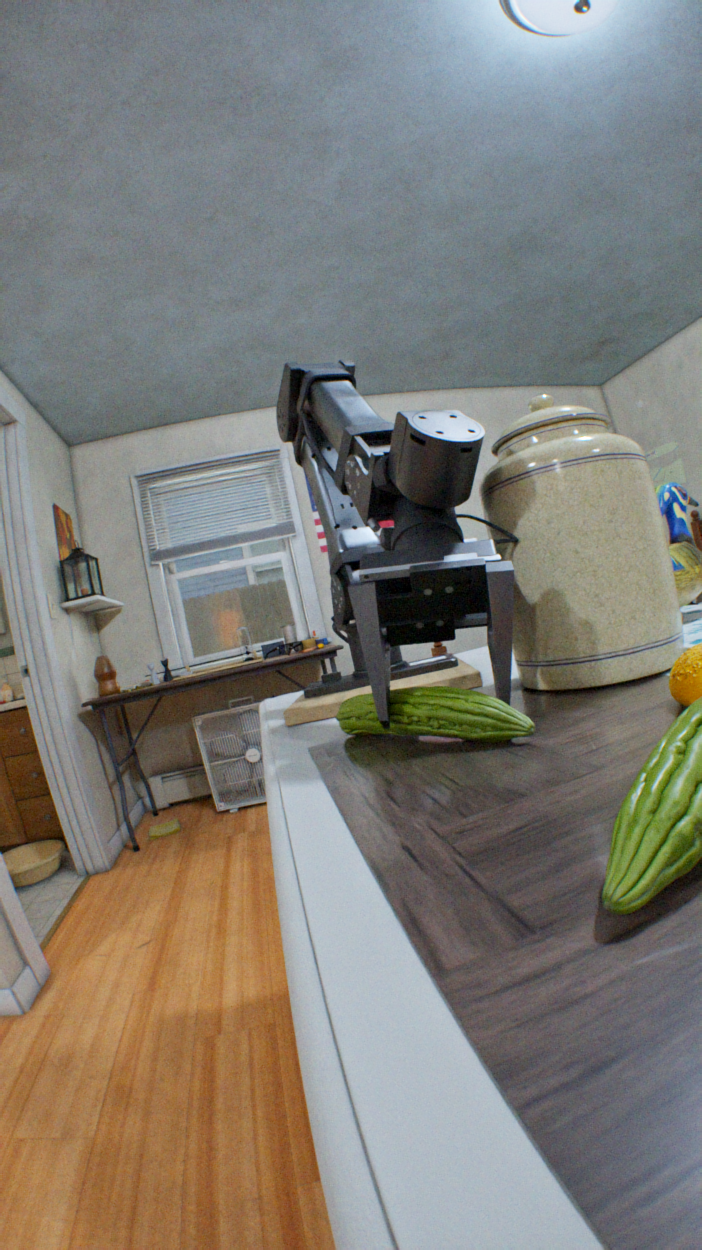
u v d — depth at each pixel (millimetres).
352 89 896
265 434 2937
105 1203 455
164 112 843
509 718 302
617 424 3438
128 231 1251
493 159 1220
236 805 2519
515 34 720
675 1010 80
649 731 258
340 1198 59
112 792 2320
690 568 576
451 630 384
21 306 1404
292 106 926
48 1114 643
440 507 395
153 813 2635
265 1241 410
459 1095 77
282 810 282
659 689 336
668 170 1222
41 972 1130
